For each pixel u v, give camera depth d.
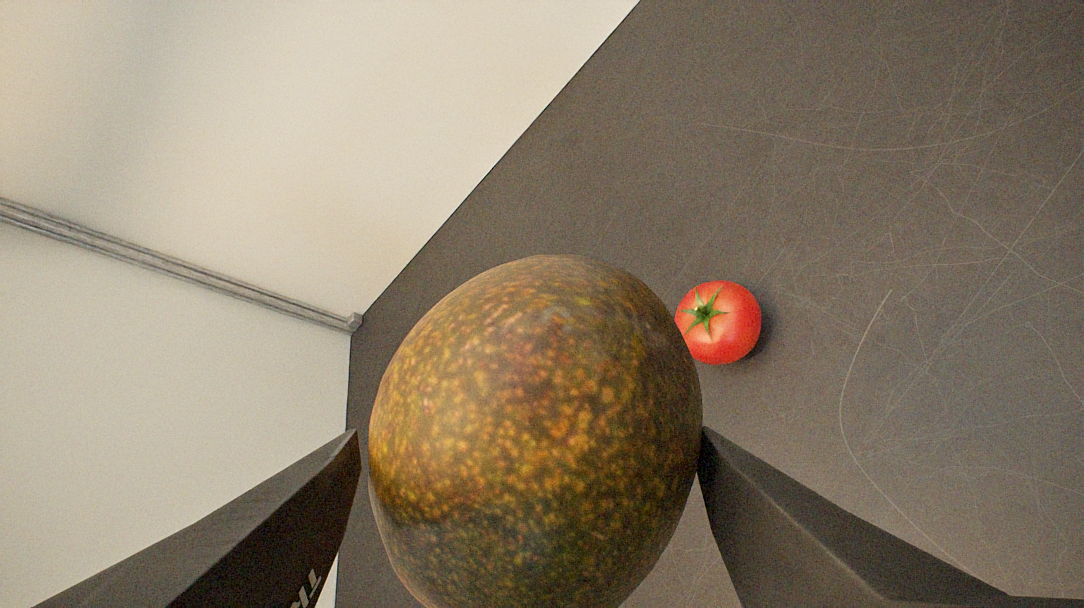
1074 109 0.301
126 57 0.592
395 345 0.812
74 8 0.552
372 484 0.113
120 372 0.670
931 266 0.325
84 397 0.630
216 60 0.611
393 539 0.107
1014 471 0.268
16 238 0.679
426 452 0.096
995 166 0.319
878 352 0.330
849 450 0.323
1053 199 0.294
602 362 0.096
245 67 0.622
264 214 0.764
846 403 0.333
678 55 0.565
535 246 0.634
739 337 0.362
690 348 0.379
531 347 0.094
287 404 0.795
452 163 0.763
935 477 0.289
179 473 0.650
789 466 0.345
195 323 0.772
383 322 0.871
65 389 0.622
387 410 0.105
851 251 0.363
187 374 0.723
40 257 0.685
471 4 0.619
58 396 0.613
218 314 0.804
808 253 0.385
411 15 0.615
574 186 0.619
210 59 0.609
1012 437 0.272
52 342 0.640
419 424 0.097
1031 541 0.255
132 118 0.639
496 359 0.094
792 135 0.429
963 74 0.350
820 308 0.365
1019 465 0.267
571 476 0.092
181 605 0.069
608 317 0.101
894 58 0.389
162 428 0.666
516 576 0.097
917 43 0.380
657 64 0.585
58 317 0.660
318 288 0.882
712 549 0.362
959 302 0.309
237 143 0.684
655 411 0.099
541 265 0.113
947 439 0.291
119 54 0.589
